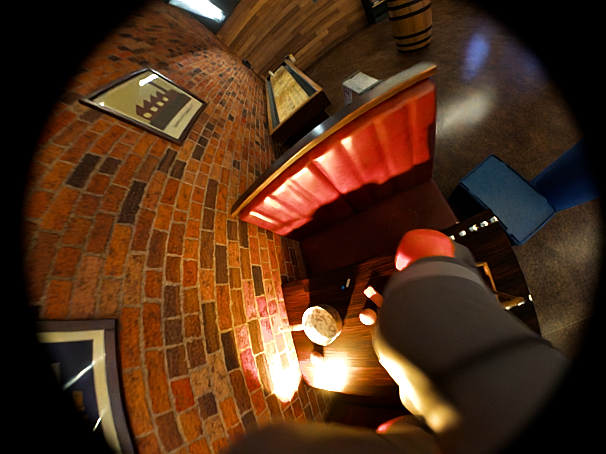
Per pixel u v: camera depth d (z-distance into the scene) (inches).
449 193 38.10
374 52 64.82
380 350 4.27
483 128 30.04
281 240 44.22
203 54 41.77
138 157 16.34
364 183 28.40
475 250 14.77
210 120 35.25
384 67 58.54
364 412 23.52
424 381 2.17
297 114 48.64
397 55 53.40
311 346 27.84
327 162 22.15
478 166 24.95
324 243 44.64
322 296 28.73
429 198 28.76
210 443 8.93
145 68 16.11
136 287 12.64
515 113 21.53
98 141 10.18
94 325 6.70
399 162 23.31
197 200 25.61
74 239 7.29
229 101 48.21
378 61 61.77
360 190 29.75
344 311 25.38
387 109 14.73
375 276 23.39
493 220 13.50
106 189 11.50
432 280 4.05
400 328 3.67
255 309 27.61
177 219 21.00
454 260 4.85
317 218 37.55
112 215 11.96
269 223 35.92
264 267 34.57
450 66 35.12
